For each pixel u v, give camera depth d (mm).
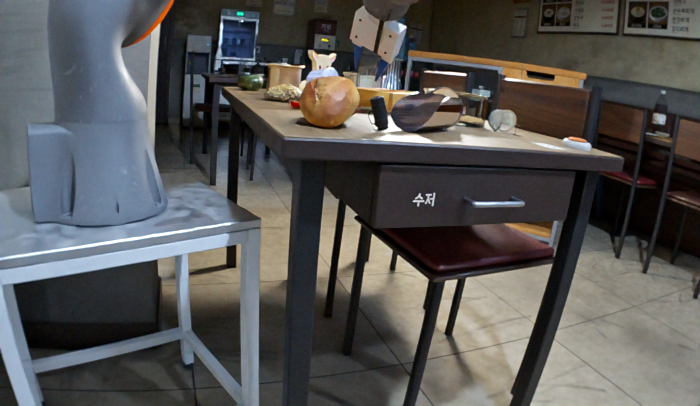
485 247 989
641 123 2110
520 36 4584
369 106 1088
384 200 657
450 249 958
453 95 842
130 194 664
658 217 2012
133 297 1134
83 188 620
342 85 689
